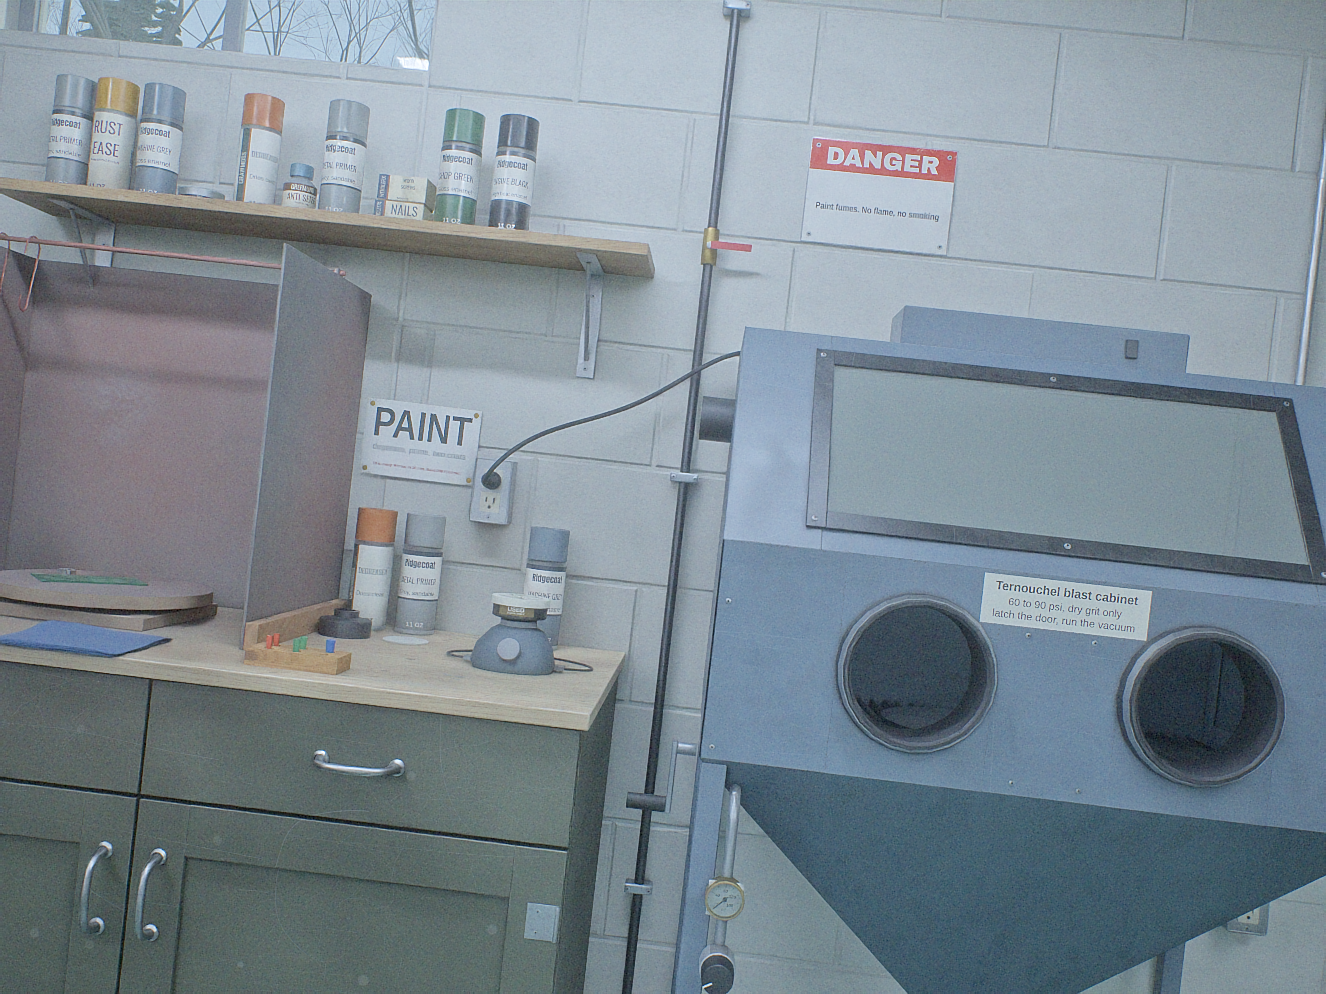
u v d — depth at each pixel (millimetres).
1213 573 1480
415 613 2003
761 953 2080
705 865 1495
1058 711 1472
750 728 1488
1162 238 2052
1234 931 1996
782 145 2075
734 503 1519
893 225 2064
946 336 1714
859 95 2069
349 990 1519
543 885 1500
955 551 1488
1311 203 2037
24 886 1536
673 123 2083
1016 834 1509
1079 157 2053
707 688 1490
